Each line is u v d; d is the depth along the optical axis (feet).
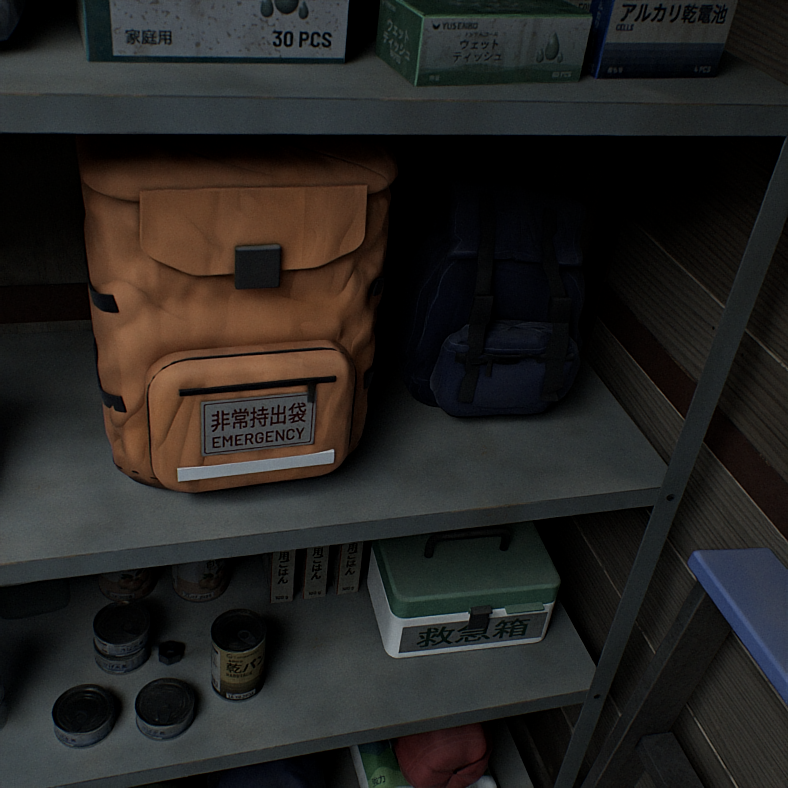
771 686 3.849
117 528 3.343
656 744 4.177
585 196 4.772
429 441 3.945
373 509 3.568
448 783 5.176
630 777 4.412
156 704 4.187
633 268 4.609
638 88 2.903
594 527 5.193
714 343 3.450
